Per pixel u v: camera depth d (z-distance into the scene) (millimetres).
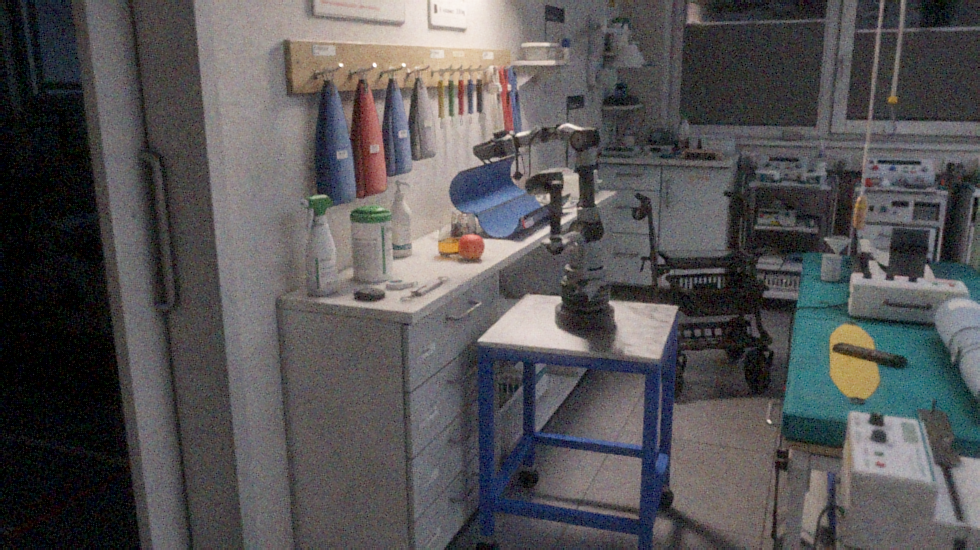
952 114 4869
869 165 4668
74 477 2960
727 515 2680
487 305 2466
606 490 2843
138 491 1992
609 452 2728
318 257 2087
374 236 2217
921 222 4418
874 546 1522
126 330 1883
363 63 2378
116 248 1835
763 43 5170
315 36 2181
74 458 3105
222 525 2079
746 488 2850
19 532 2609
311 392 2142
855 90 5030
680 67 5387
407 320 1980
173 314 1974
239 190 1948
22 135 6245
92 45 1729
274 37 2021
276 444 2175
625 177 4940
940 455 1688
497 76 3217
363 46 2370
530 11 3709
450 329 2224
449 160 3036
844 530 1540
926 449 1587
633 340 2253
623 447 2708
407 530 2129
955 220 4805
